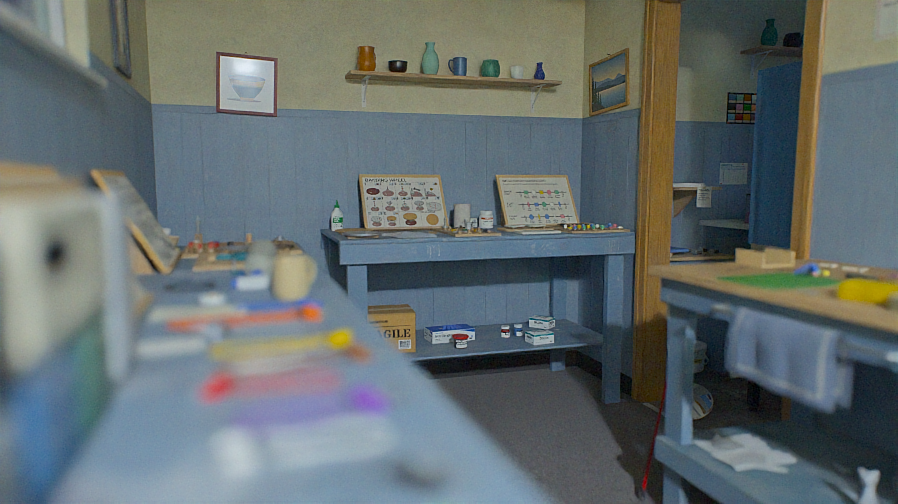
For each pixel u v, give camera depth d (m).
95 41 1.992
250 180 3.439
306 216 3.545
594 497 2.445
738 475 1.963
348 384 0.878
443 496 0.571
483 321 3.926
